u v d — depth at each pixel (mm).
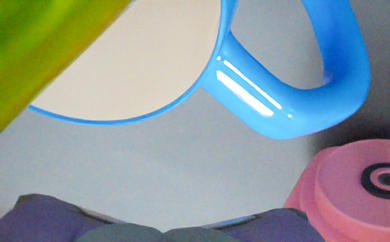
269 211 178
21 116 462
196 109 421
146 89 295
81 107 298
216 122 420
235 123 416
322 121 304
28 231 168
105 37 317
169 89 287
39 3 80
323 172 366
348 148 377
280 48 389
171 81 289
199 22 303
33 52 79
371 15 367
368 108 388
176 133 431
